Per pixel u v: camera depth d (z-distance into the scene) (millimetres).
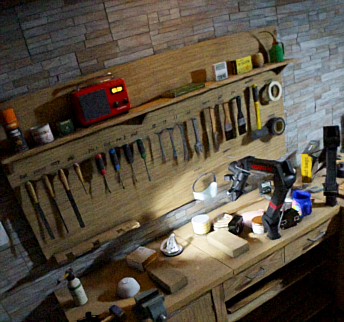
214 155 2037
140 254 1852
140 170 1837
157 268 1728
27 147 1448
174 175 1953
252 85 1946
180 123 1807
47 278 1844
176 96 1644
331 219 1932
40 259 1786
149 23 1618
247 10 1838
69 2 1419
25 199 1604
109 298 1696
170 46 1709
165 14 1638
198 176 2037
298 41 2078
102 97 1506
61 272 1872
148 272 1747
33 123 1504
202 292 1610
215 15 1760
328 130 1771
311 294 2362
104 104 1521
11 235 1670
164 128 1816
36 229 1681
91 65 1565
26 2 1344
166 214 2074
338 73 2351
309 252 2291
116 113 1568
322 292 2351
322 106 2383
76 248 1766
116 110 1559
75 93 1459
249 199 2224
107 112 1540
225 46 1813
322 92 2339
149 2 1577
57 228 1730
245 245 1731
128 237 2003
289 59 1910
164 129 1819
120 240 1980
